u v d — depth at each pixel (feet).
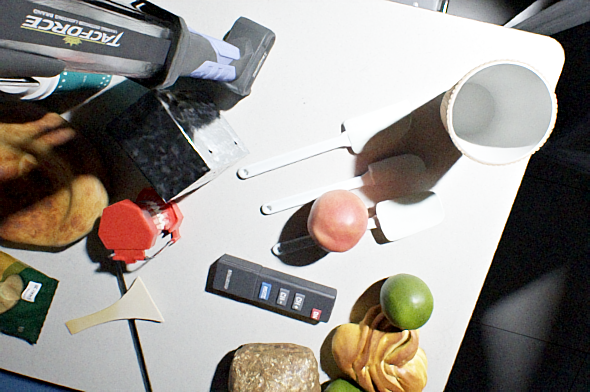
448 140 1.341
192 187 1.212
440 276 1.470
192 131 1.120
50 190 1.494
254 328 1.620
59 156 1.353
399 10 1.255
